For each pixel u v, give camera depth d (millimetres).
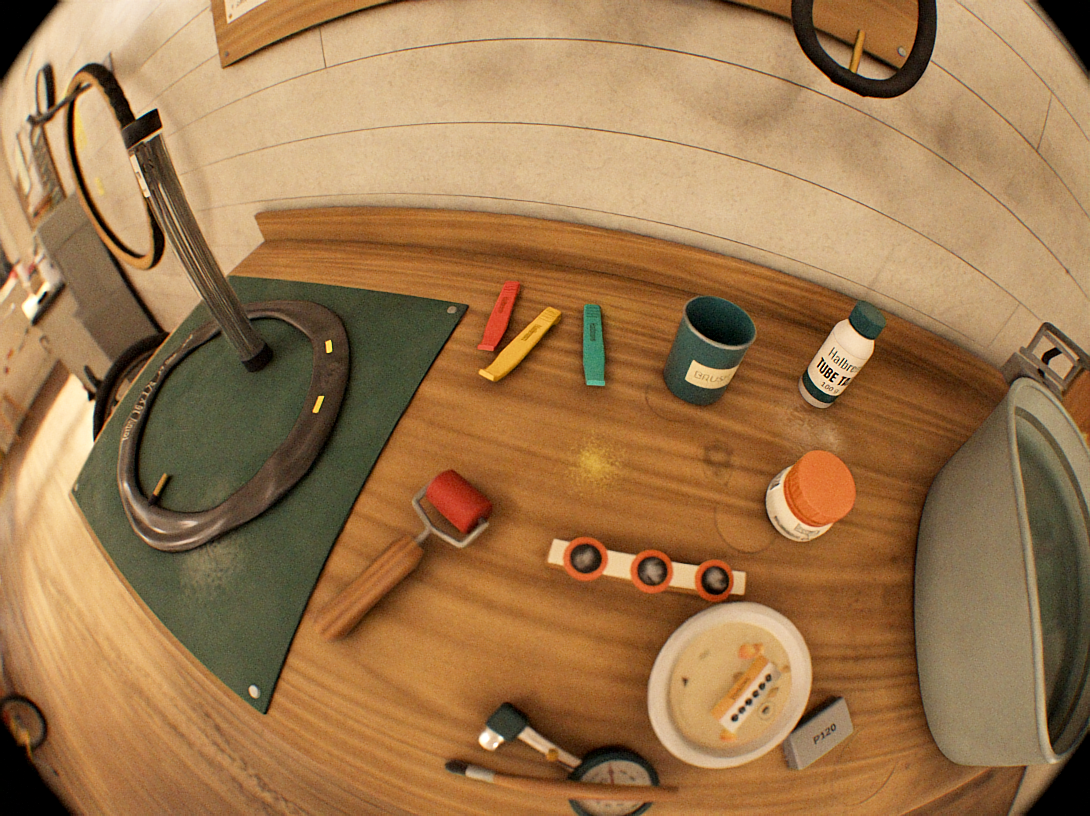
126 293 931
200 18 213
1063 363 250
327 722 189
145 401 338
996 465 174
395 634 238
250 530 271
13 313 953
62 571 735
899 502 294
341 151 444
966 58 103
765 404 368
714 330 364
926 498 286
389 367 384
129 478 269
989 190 200
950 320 357
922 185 257
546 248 483
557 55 301
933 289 342
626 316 441
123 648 673
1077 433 161
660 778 175
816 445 338
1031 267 217
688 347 323
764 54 236
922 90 174
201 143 436
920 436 343
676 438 344
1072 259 147
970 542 177
